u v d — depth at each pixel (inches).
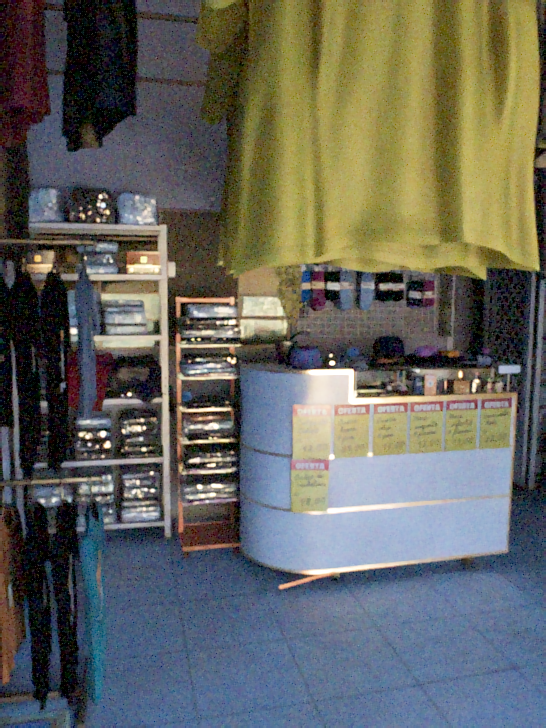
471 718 87.05
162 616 115.47
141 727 84.96
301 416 122.88
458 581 130.37
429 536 131.96
